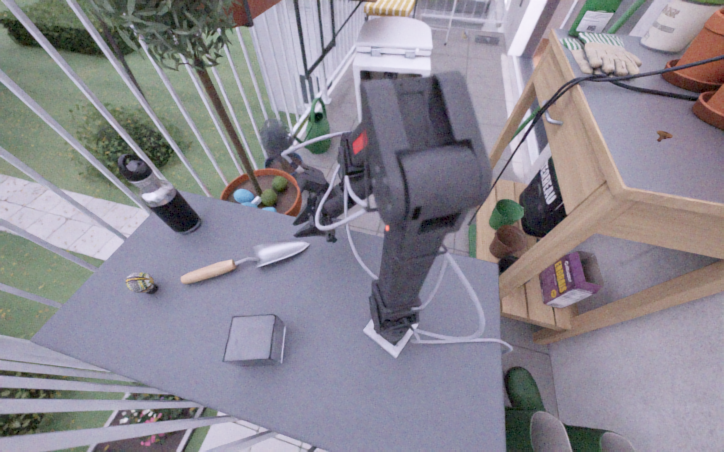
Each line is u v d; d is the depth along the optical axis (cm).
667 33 63.7
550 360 97.1
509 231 96.1
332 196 48.5
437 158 19.0
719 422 48.8
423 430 42.4
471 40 278.6
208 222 66.8
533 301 88.0
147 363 47.8
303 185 43.9
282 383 46.1
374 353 49.0
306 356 48.6
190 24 54.4
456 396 45.1
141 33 49.6
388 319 41.6
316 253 61.7
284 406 44.1
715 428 49.2
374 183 22.3
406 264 27.4
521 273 64.5
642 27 90.5
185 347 49.4
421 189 18.4
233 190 109.6
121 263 59.7
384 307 39.1
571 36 72.4
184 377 46.5
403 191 18.4
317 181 44.3
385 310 37.8
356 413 43.6
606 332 76.8
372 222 134.3
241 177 110.9
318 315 53.1
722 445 47.7
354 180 47.2
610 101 52.1
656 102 52.0
